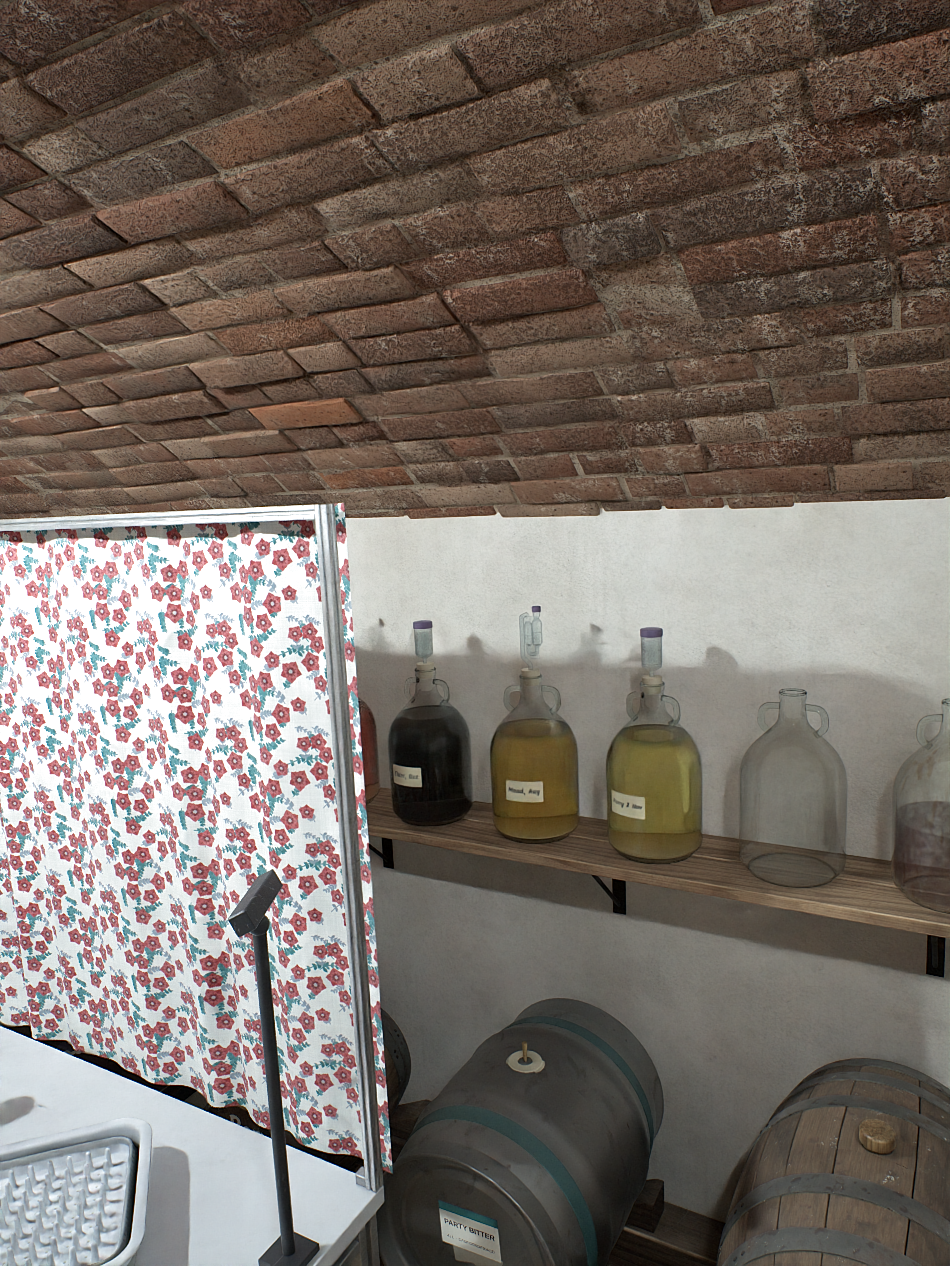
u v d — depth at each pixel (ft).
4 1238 4.018
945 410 4.084
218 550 4.377
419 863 6.745
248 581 4.257
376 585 6.525
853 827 5.141
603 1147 4.875
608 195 3.354
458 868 6.574
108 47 2.920
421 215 3.655
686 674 5.483
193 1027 5.094
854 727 5.050
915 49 2.569
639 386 4.471
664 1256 5.403
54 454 6.837
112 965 5.304
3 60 3.041
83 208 3.942
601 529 5.602
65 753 5.264
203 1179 4.499
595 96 2.936
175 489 6.873
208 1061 5.005
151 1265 3.998
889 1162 4.139
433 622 6.333
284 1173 3.908
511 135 3.130
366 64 2.925
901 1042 5.204
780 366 4.103
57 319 4.994
